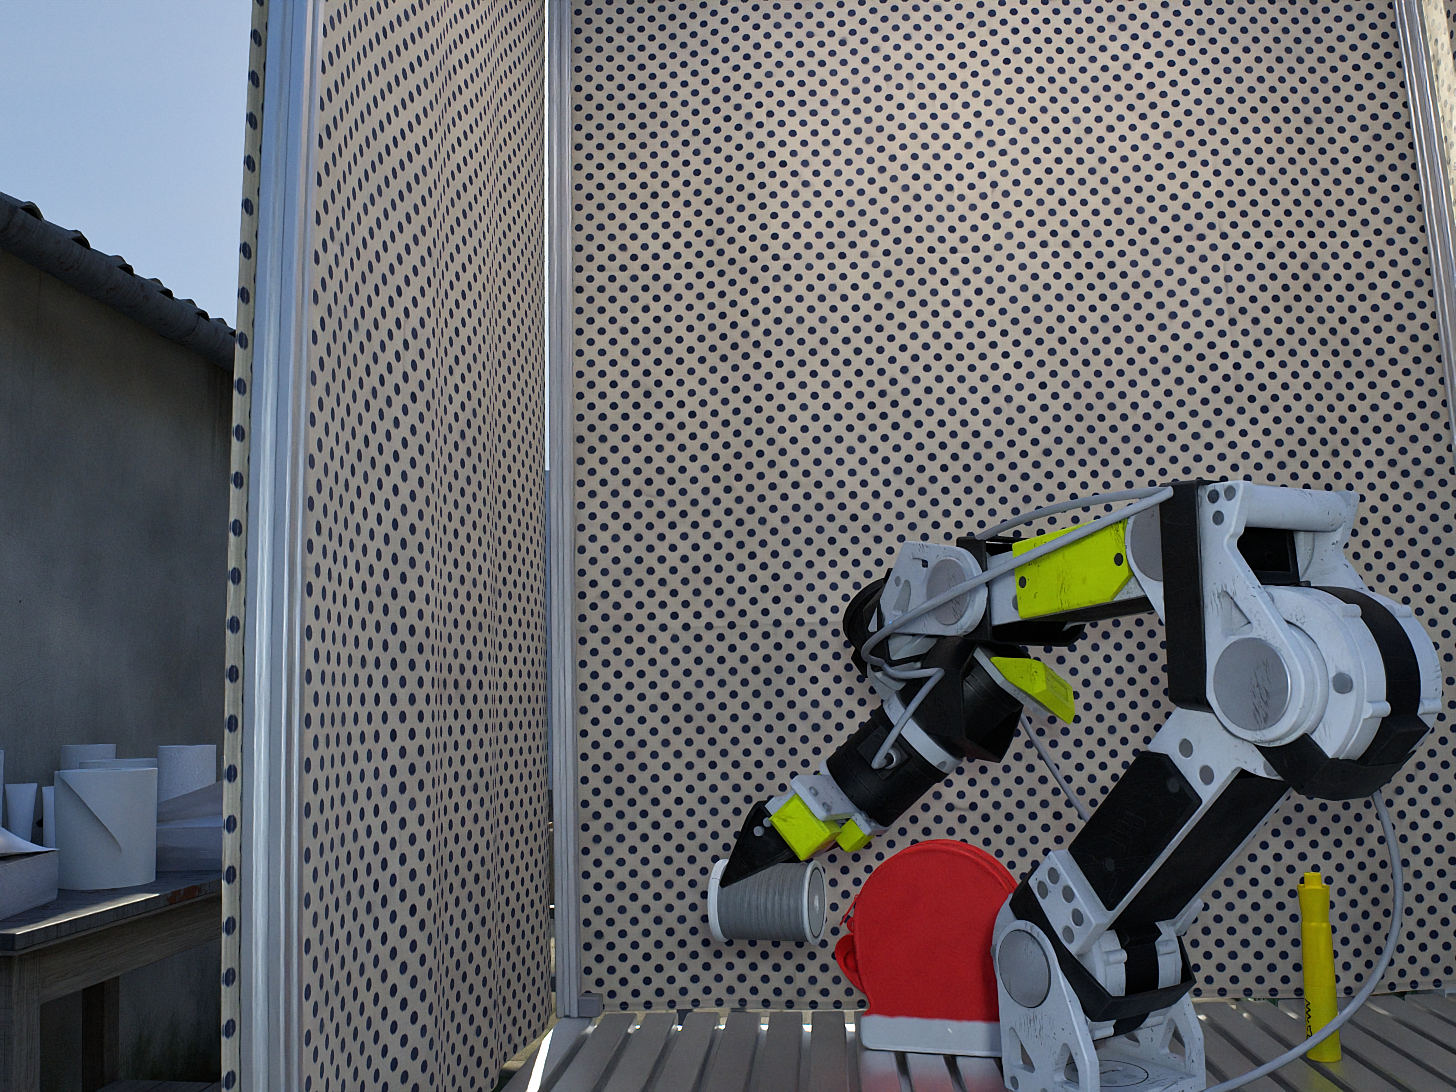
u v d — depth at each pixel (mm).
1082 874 548
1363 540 1062
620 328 1141
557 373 1116
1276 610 453
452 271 855
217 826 2195
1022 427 1096
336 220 630
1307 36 1127
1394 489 1066
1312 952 842
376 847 674
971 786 1055
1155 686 1061
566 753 1064
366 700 669
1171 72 1129
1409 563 1056
